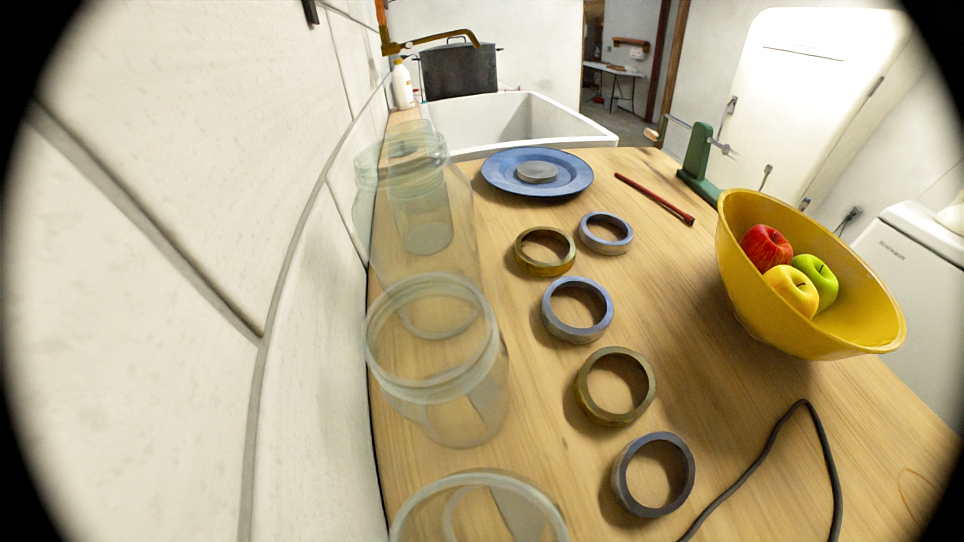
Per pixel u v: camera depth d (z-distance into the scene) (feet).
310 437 0.423
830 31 1.590
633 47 9.626
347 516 0.411
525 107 3.381
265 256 0.427
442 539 0.509
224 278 0.301
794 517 0.382
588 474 0.603
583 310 0.944
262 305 0.394
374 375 0.827
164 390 0.165
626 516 0.508
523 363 0.836
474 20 4.577
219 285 0.291
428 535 0.515
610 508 0.531
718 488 0.496
